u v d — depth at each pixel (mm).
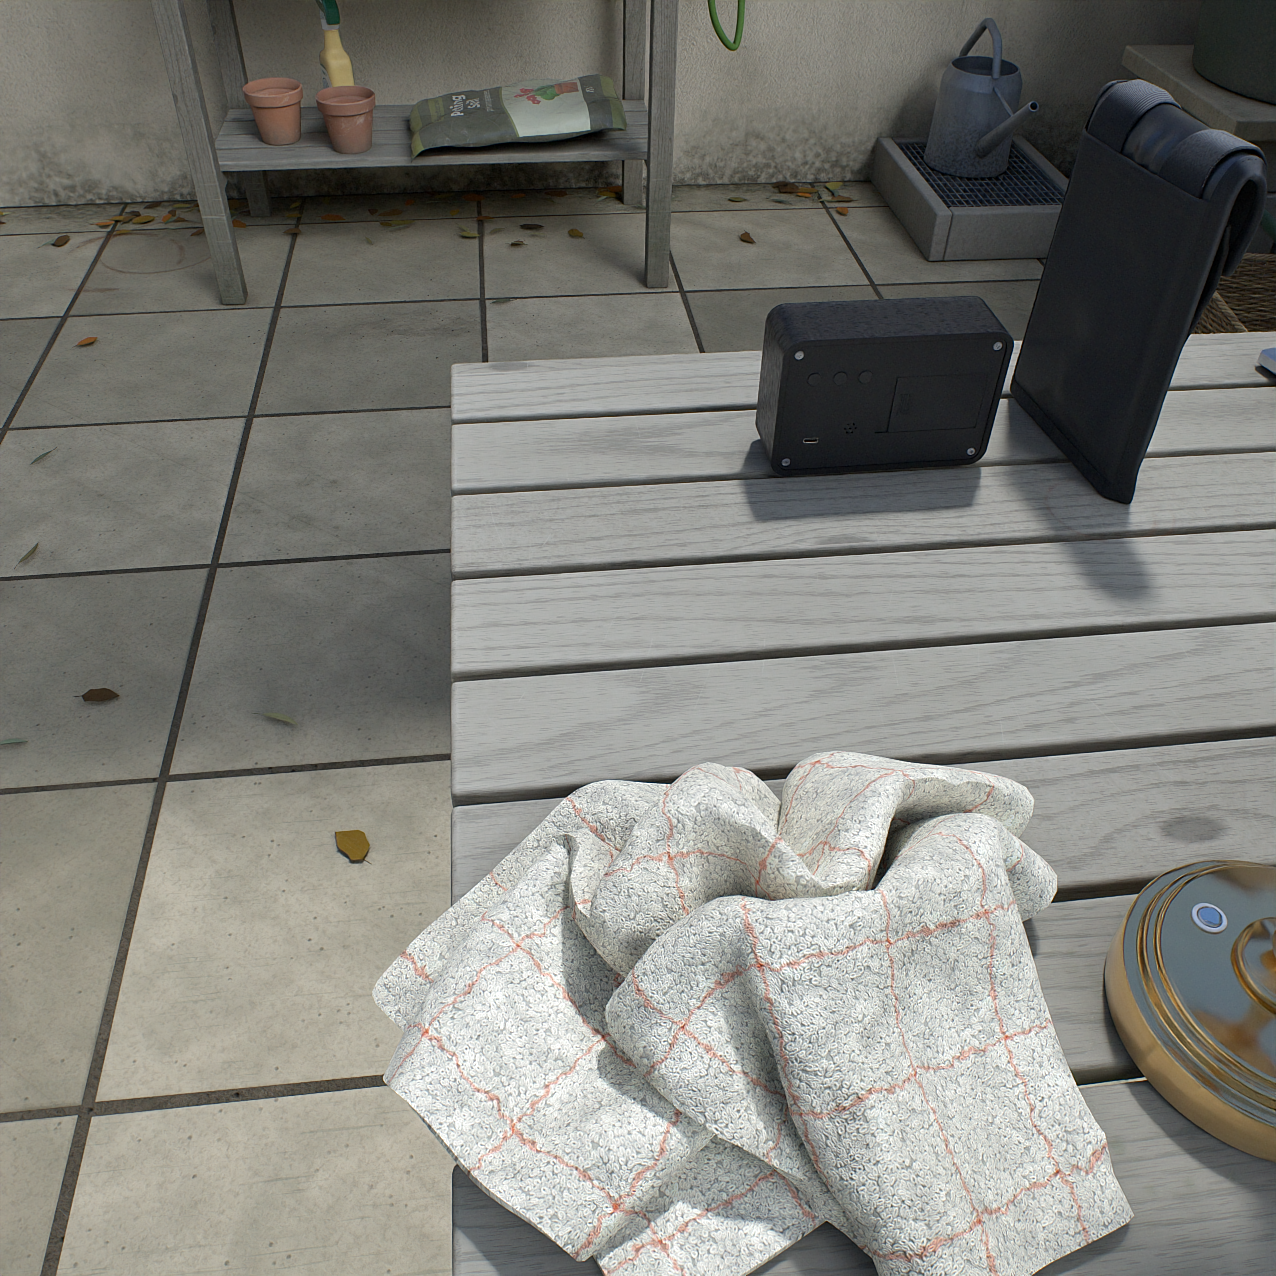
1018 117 2302
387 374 2067
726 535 556
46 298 2261
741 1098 315
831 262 2458
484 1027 338
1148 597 529
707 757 450
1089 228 565
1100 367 568
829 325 553
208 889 1245
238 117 2364
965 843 347
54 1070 1087
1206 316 1888
